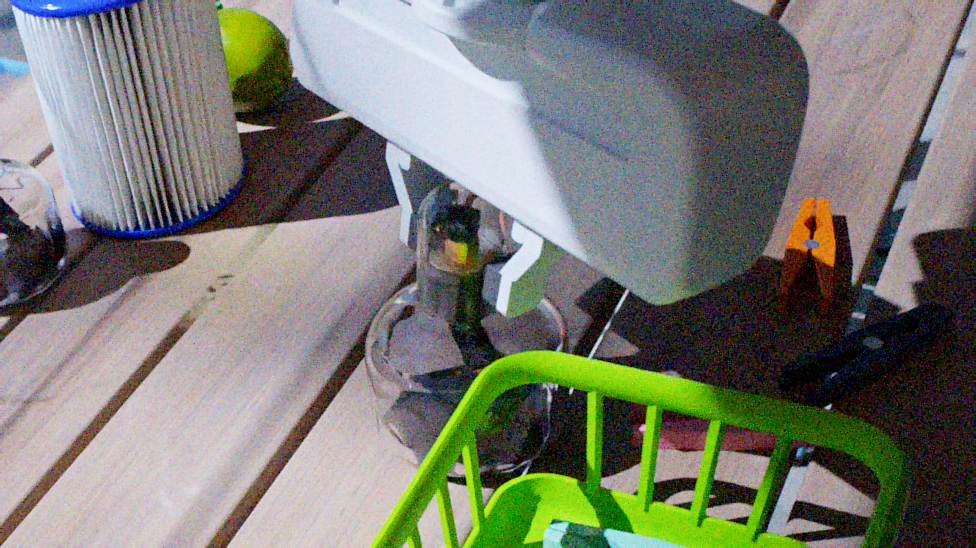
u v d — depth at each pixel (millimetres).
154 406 552
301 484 495
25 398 579
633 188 338
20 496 529
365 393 525
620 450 468
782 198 336
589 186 353
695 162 312
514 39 355
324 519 478
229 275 624
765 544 404
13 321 634
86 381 578
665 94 308
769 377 477
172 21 577
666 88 308
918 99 585
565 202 364
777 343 489
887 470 347
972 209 520
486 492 468
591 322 526
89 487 523
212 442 526
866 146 568
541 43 336
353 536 468
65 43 583
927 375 459
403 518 374
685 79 308
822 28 651
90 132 617
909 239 515
